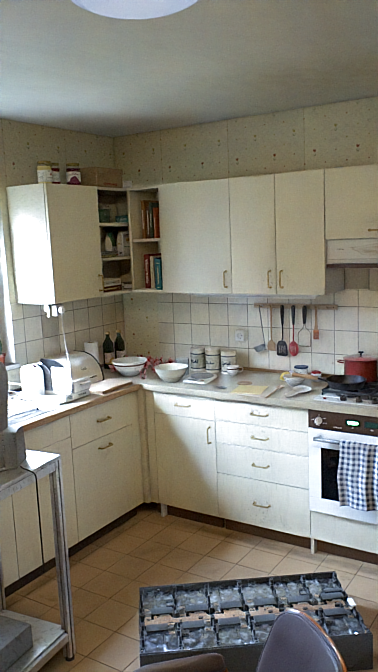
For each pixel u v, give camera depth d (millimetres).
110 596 3264
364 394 3392
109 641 2899
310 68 2916
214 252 3932
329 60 2793
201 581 3370
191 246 4016
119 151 4614
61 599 2728
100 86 3088
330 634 2628
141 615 2818
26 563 3315
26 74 2811
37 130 4008
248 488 3751
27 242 3789
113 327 4720
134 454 4066
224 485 3841
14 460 2507
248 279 3833
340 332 3908
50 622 2826
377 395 3354
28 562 3327
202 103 3585
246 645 2588
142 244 4392
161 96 3364
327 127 3769
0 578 2905
